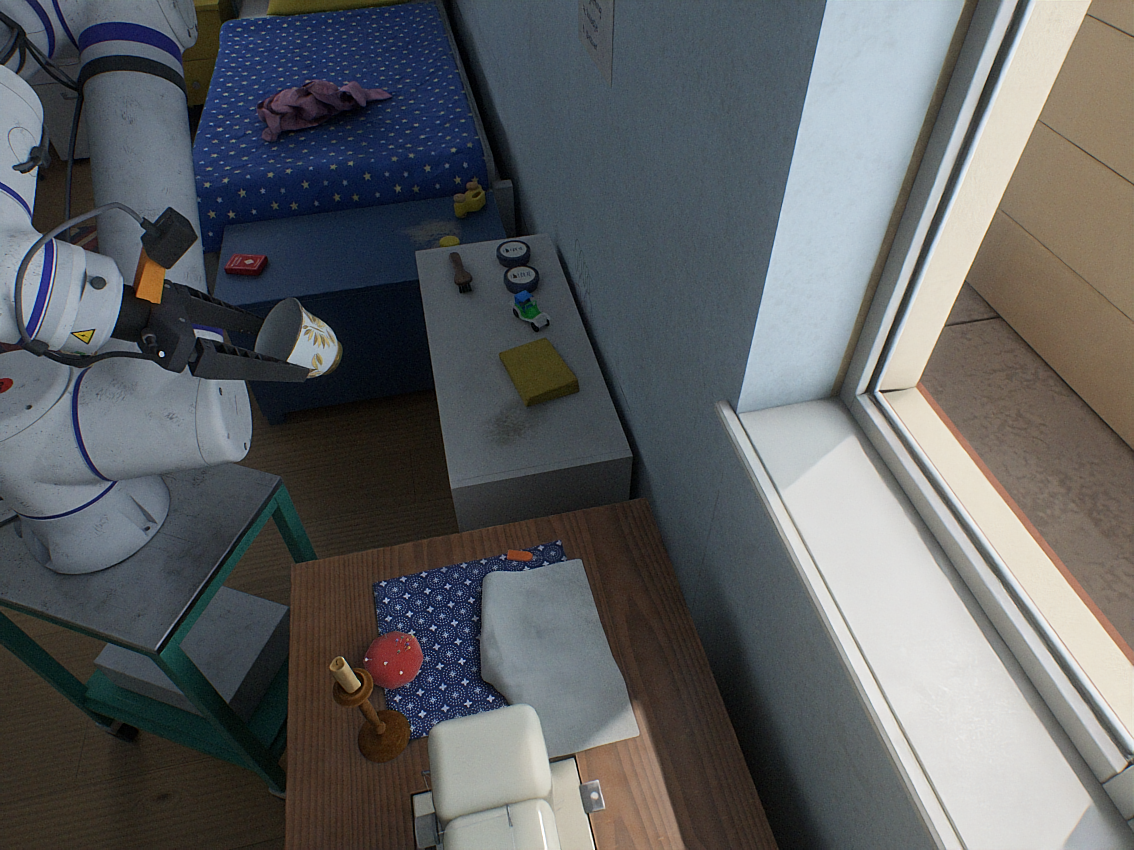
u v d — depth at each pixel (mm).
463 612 950
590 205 1388
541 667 884
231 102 2520
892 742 592
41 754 1561
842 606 676
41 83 3064
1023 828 548
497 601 942
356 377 2147
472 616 946
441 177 2225
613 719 856
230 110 2477
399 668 858
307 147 2288
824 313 763
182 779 1526
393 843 768
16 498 970
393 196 2221
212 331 1015
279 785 1399
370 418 2232
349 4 3150
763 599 858
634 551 1014
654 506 1294
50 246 629
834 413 842
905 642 651
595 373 1459
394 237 2077
